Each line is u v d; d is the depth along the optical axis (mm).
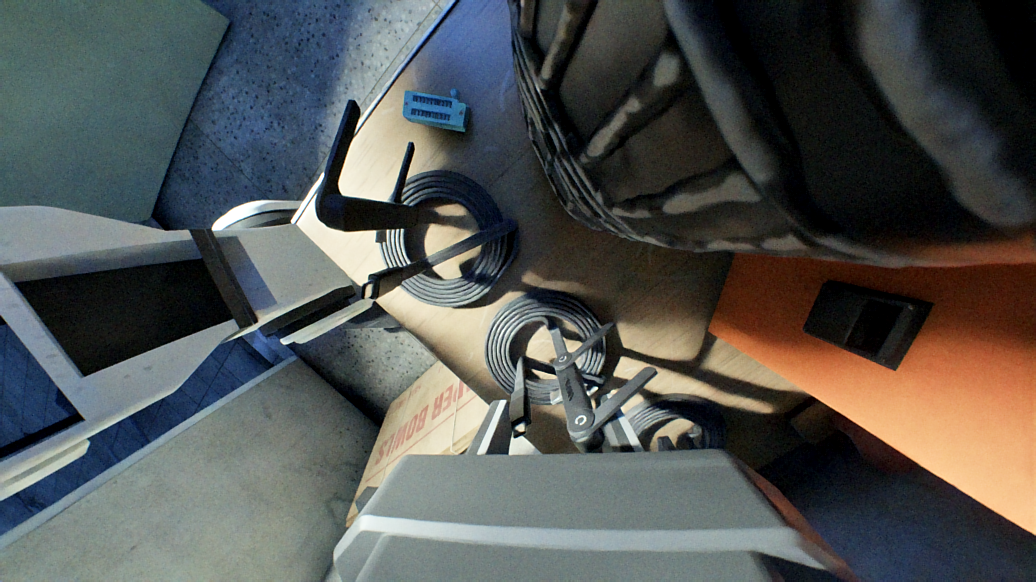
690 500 53
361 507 82
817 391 115
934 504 148
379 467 849
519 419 143
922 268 83
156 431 1503
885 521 160
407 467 77
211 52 828
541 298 200
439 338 228
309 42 817
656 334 209
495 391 239
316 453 990
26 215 143
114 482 569
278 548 728
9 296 131
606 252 194
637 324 208
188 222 1054
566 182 98
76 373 148
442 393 869
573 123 63
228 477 751
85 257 169
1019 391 61
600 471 64
